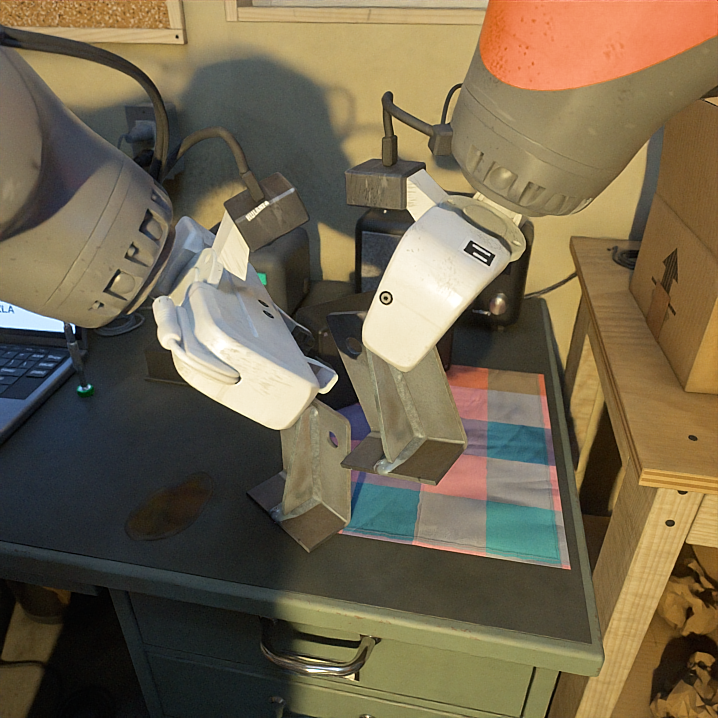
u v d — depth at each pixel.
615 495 1.202
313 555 0.543
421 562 0.536
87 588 0.606
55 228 0.287
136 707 1.157
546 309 0.970
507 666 0.537
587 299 0.767
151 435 0.688
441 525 0.573
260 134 0.969
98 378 0.789
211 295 0.340
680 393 0.573
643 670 0.899
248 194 0.372
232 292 0.385
